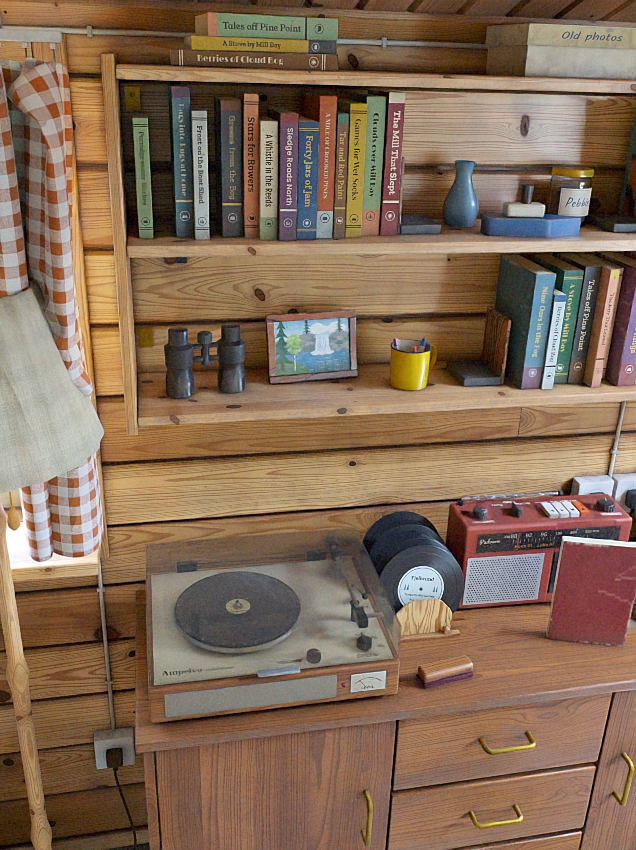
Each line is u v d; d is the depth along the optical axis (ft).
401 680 4.839
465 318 5.359
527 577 5.433
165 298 4.898
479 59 4.717
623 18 4.685
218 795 4.642
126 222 4.402
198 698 4.397
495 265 5.237
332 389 4.879
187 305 4.941
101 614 5.646
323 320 4.950
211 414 4.499
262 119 4.145
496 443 5.787
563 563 5.001
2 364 3.725
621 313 4.981
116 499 5.354
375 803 4.920
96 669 5.847
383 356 5.333
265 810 4.761
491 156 4.953
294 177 4.157
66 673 5.809
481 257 5.196
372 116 4.229
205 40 3.798
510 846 5.326
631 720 5.082
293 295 5.048
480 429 5.699
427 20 4.526
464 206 4.743
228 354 4.670
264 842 4.863
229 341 4.665
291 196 4.191
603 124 5.013
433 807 5.035
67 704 5.914
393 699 4.692
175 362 4.578
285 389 4.856
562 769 5.161
